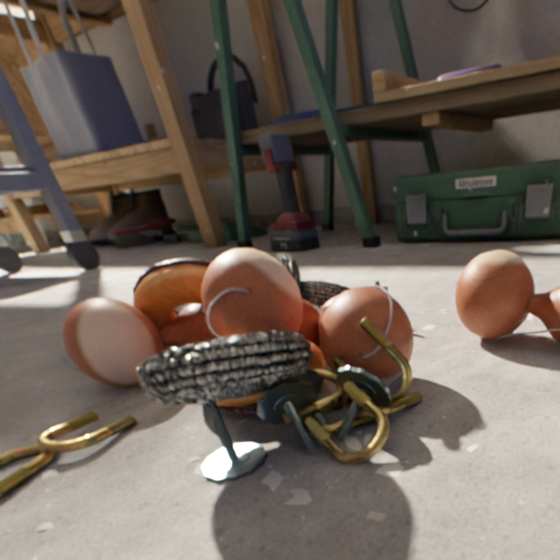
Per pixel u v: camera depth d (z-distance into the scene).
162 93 1.076
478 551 0.166
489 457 0.220
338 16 1.223
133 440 0.271
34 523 0.206
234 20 1.355
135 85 1.652
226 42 0.898
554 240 0.826
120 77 1.662
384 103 0.847
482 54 1.126
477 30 1.103
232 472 0.224
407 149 1.341
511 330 0.349
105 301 0.313
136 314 0.322
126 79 1.655
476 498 0.193
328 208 1.416
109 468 0.244
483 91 0.762
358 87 1.278
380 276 0.669
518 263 0.323
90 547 0.188
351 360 0.269
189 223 1.933
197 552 0.179
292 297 0.280
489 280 0.319
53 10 1.345
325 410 0.274
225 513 0.200
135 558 0.179
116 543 0.189
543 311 0.324
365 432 0.253
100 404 0.326
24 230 1.705
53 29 1.607
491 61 1.126
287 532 0.185
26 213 1.675
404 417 0.265
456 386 0.297
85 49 1.661
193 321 0.352
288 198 0.977
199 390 0.183
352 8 1.174
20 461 0.260
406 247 0.928
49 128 1.382
